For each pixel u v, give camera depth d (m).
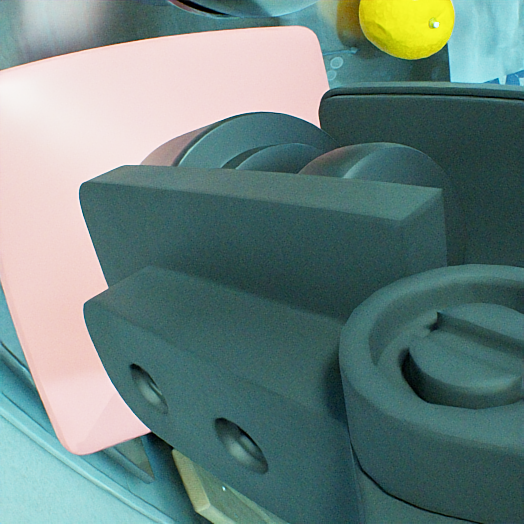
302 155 0.063
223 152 0.064
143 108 0.085
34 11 0.235
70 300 0.084
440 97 0.062
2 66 0.246
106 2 0.252
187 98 0.089
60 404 0.086
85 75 0.081
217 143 0.063
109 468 0.430
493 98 0.057
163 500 0.532
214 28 0.293
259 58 0.097
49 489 0.296
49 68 0.078
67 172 0.080
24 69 0.076
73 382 0.087
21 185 0.078
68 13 0.246
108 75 0.083
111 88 0.083
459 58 0.615
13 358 0.310
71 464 0.350
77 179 0.080
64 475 0.334
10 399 0.310
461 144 0.063
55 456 0.337
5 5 0.224
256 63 0.096
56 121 0.078
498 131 0.058
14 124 0.075
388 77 0.371
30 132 0.076
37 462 0.303
